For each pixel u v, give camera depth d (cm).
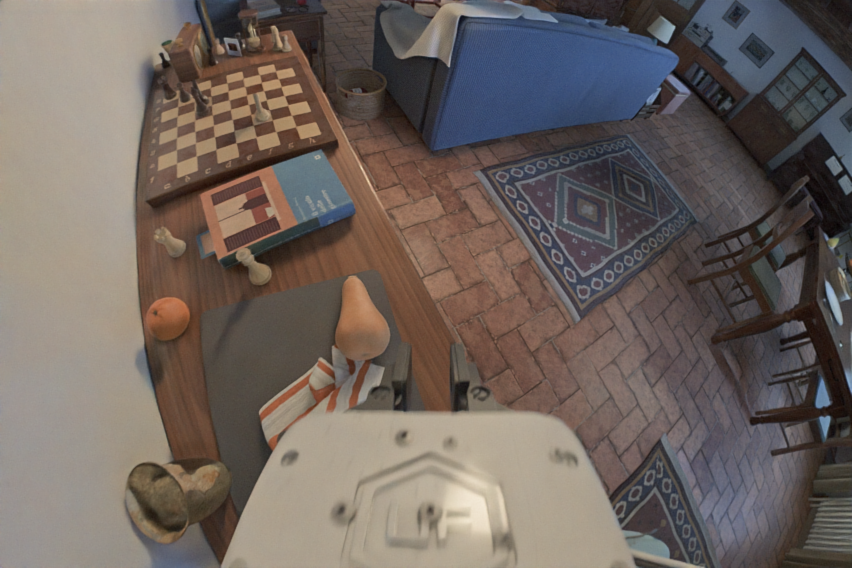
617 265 159.9
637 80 179.4
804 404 103.4
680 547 92.9
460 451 7.7
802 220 93.9
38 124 16.5
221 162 43.2
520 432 8.4
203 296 35.9
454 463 7.2
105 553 10.4
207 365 32.1
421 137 172.1
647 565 13.3
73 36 20.8
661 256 174.2
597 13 329.0
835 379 76.5
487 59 114.5
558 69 137.7
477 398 12.3
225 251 36.3
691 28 335.0
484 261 142.3
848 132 198.5
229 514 25.3
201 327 33.9
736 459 119.9
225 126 46.7
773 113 284.2
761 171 339.7
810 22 129.8
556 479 6.6
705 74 364.6
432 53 108.2
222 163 43.2
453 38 100.7
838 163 218.5
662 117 285.4
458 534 5.3
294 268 40.6
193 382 31.0
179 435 27.7
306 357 35.6
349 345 32.0
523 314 134.1
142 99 46.8
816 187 253.6
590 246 161.4
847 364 73.5
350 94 151.3
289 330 36.6
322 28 135.2
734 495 109.2
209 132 45.5
